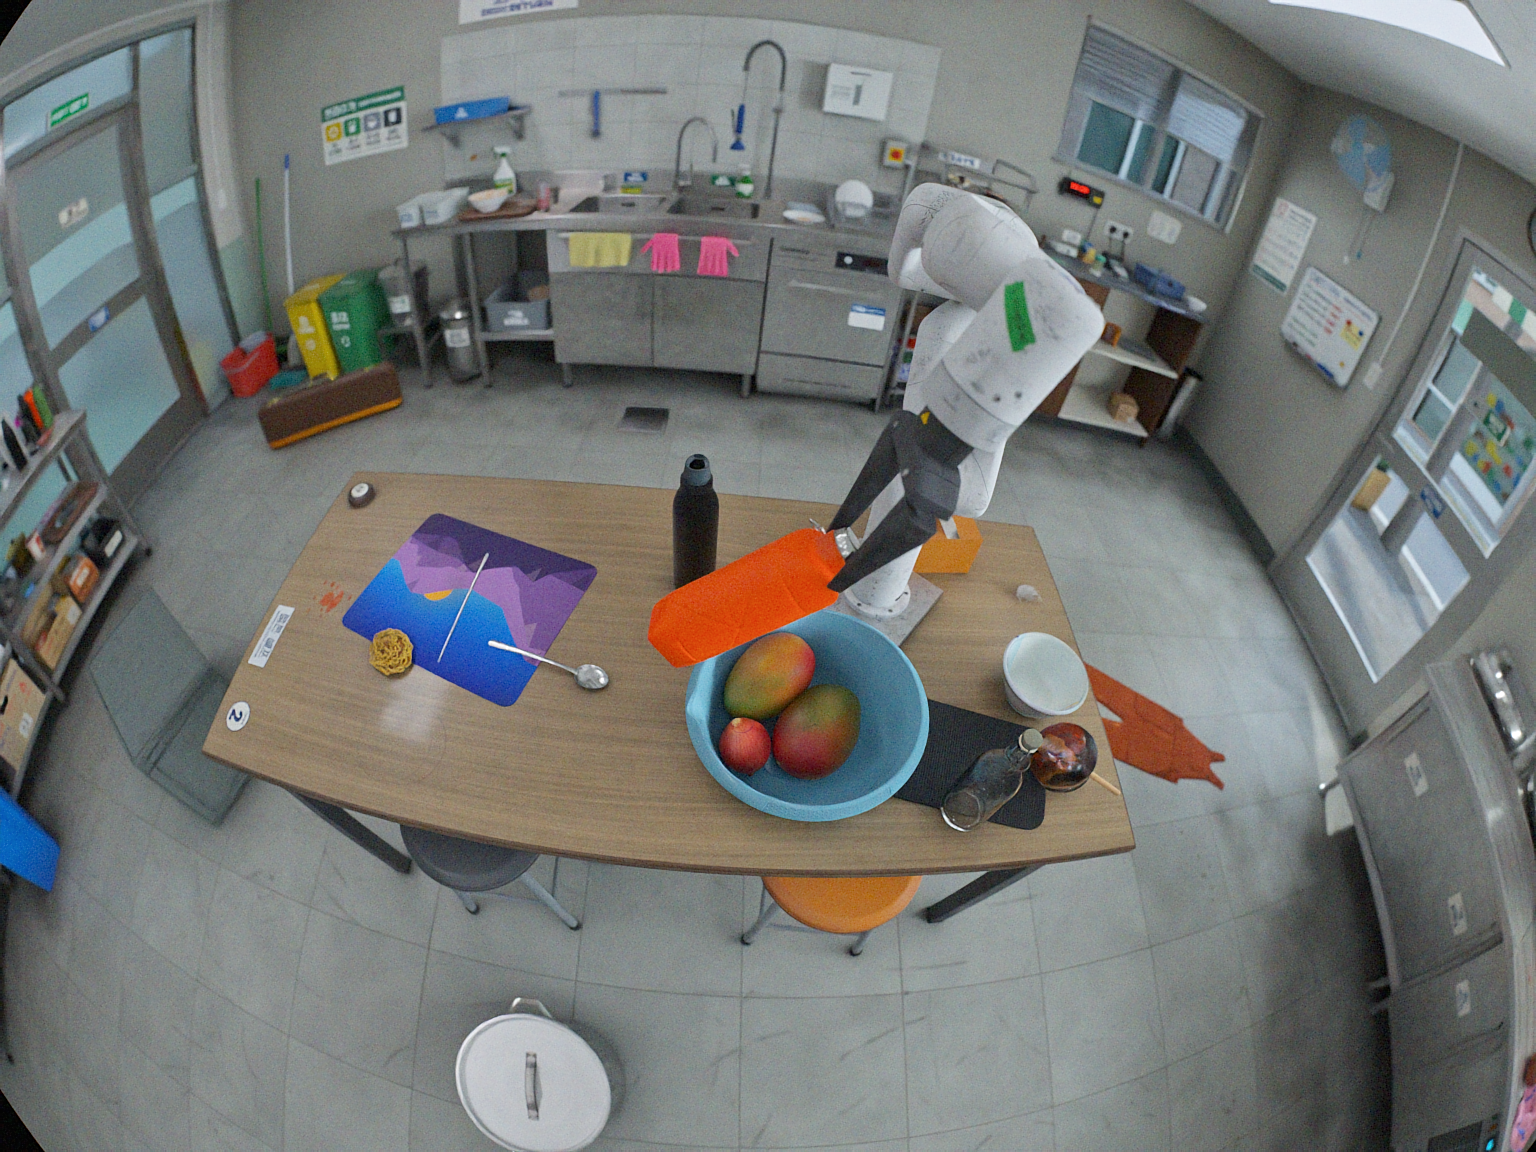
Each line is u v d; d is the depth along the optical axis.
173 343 1.940
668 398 2.803
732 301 2.455
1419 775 1.122
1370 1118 0.570
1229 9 1.350
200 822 1.065
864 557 0.466
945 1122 0.949
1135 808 1.594
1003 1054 1.076
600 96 2.181
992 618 1.057
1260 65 1.643
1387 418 1.702
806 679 0.796
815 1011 1.150
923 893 1.387
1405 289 1.426
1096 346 2.793
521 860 0.908
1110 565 2.388
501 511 1.085
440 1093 0.828
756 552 0.552
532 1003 0.857
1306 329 2.172
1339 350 1.954
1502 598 1.029
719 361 2.678
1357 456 1.917
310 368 2.649
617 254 2.210
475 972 1.076
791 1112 0.962
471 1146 0.751
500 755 0.757
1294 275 2.194
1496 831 0.605
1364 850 1.289
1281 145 1.974
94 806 0.882
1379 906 1.112
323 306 2.365
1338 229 1.772
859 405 2.973
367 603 0.886
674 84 2.171
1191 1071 0.968
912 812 0.785
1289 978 1.121
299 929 0.993
